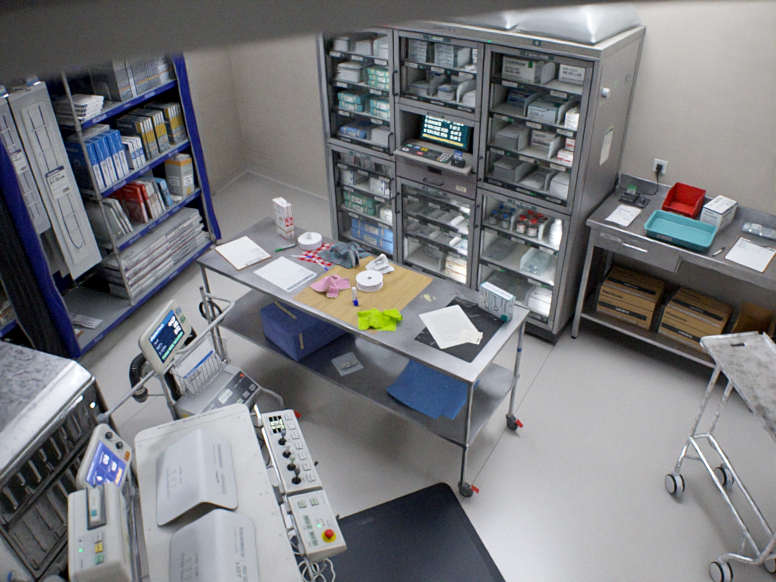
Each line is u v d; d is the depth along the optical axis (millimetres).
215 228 4930
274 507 2254
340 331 3601
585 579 2774
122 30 357
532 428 3553
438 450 3438
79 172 3809
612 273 4067
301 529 2164
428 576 2804
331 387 3867
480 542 2952
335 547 2127
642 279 4003
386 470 3332
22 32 335
